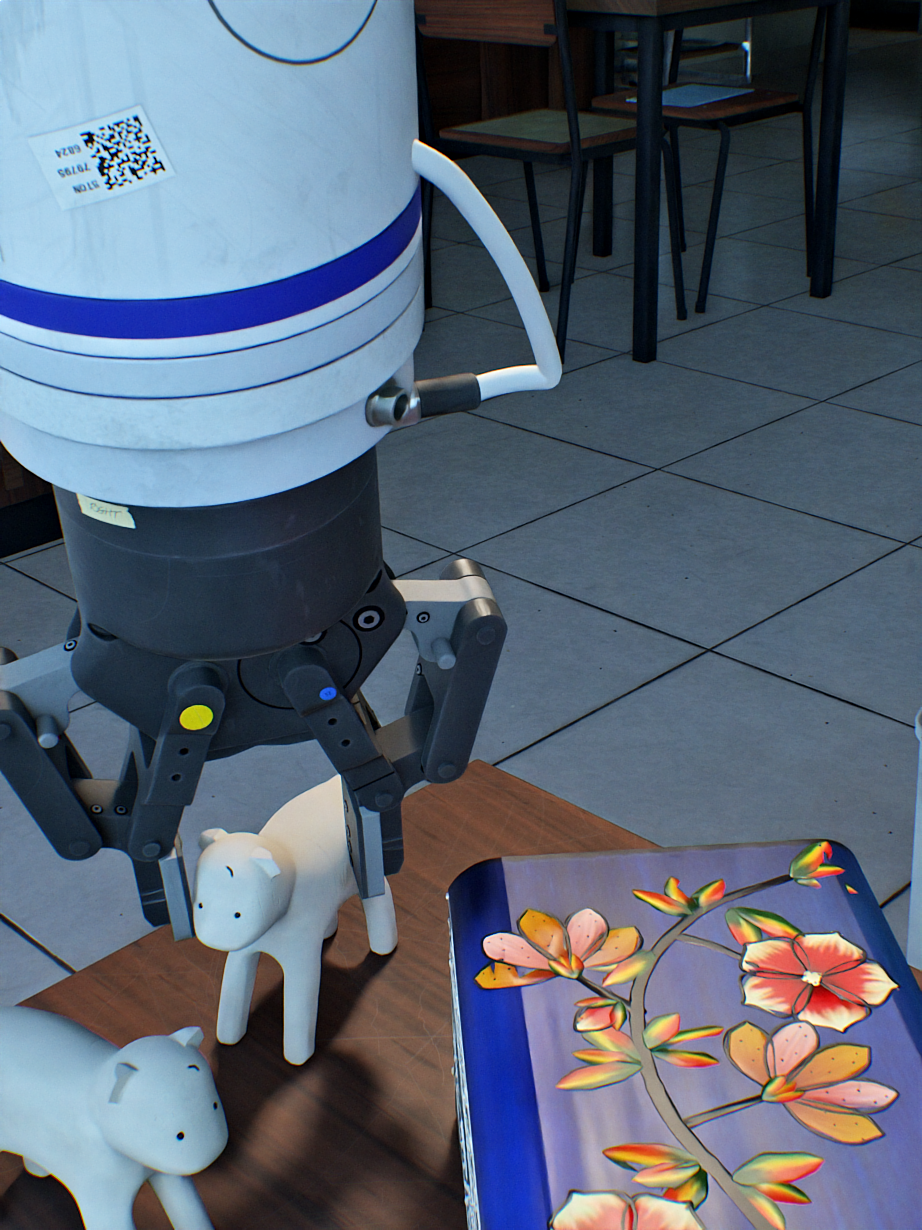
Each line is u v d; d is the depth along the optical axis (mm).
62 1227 443
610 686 2310
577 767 2116
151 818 444
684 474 3041
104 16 275
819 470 3043
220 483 341
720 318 3970
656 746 2158
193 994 529
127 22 276
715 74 6619
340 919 564
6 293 317
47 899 1883
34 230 304
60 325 316
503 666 2372
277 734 439
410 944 550
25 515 2775
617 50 6372
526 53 5903
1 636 2500
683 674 2337
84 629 405
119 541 366
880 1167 338
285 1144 468
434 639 441
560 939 409
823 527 2801
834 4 3829
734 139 6123
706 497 2937
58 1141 403
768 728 2193
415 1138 469
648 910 419
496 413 3378
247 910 464
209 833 474
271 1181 456
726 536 2777
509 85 5889
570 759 2134
